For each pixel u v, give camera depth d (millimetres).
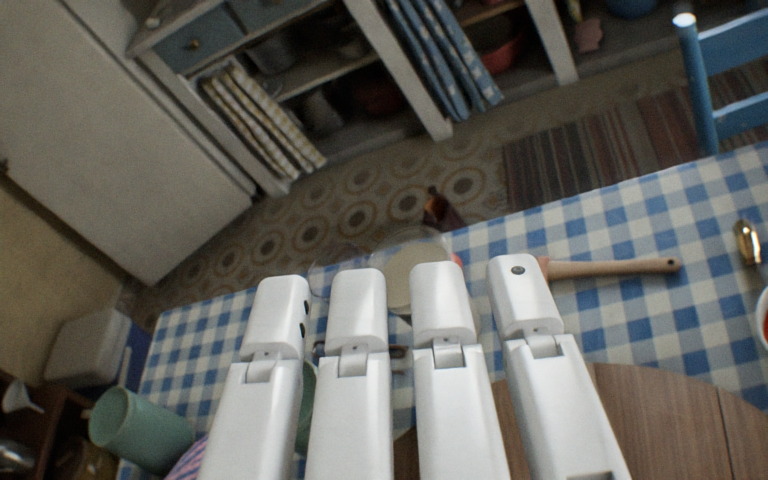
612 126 1722
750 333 500
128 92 1886
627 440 490
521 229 721
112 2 1870
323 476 94
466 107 1987
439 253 607
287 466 106
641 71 1795
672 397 490
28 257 2096
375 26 1744
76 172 1975
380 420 105
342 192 2214
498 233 736
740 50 653
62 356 1950
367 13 1709
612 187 684
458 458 94
